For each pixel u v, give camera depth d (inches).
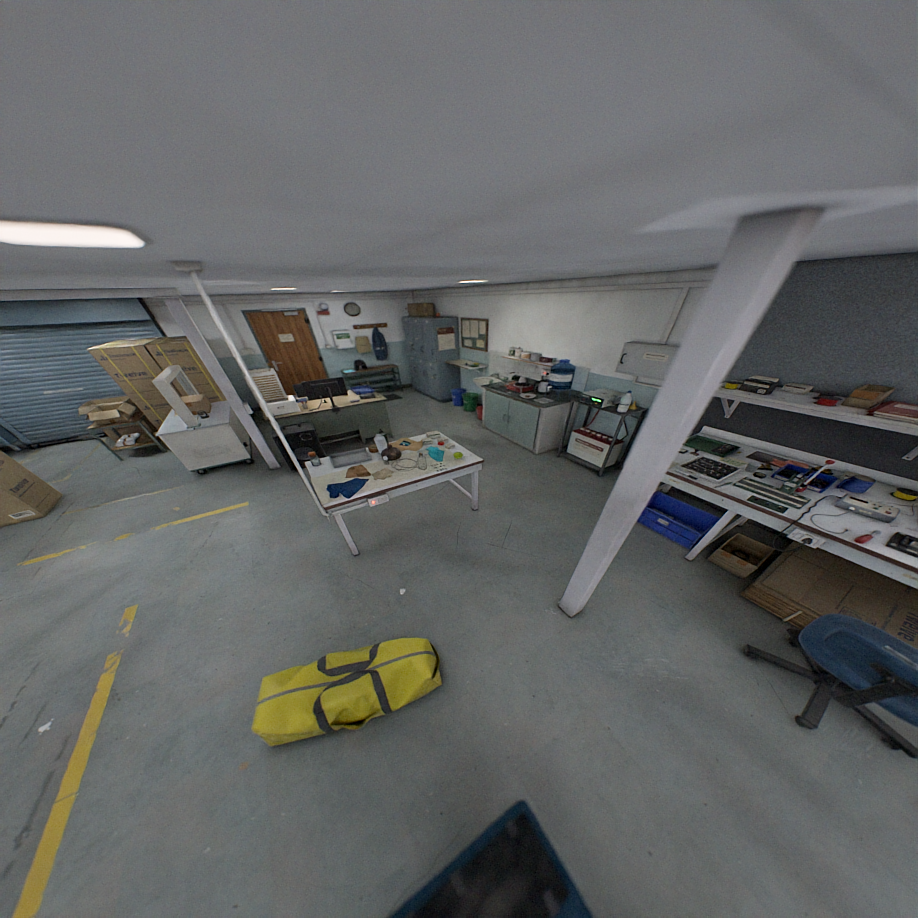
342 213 19.32
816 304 69.57
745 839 42.48
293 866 41.57
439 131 10.13
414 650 56.22
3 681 63.43
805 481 69.56
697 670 61.46
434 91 8.15
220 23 5.98
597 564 55.58
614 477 126.10
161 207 16.98
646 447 38.17
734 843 42.20
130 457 156.31
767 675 60.30
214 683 61.93
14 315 135.58
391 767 50.06
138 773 50.32
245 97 8.14
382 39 6.47
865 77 8.16
